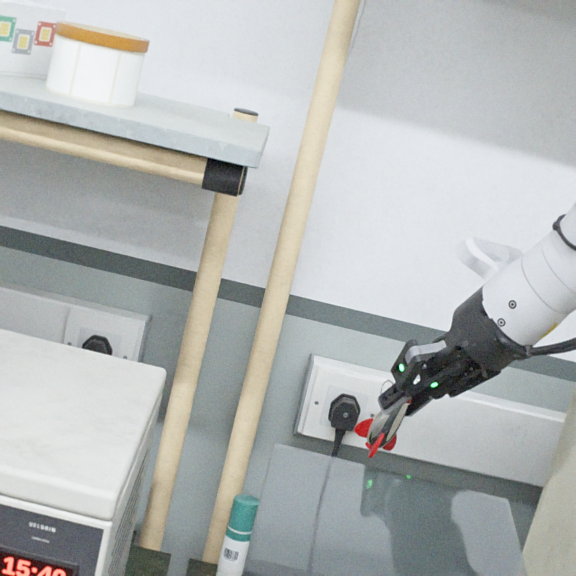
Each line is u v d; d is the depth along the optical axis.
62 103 1.058
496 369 1.116
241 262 1.399
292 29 1.337
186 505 1.470
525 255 1.078
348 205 1.382
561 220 1.060
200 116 1.216
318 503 1.403
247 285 1.405
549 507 1.229
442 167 1.371
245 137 1.130
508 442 1.409
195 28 1.338
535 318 1.067
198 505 1.470
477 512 1.467
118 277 1.405
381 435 1.201
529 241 1.389
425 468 1.455
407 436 1.409
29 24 1.171
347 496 1.464
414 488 1.461
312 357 1.405
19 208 1.388
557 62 1.341
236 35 1.340
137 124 1.055
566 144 1.362
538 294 1.057
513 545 1.477
